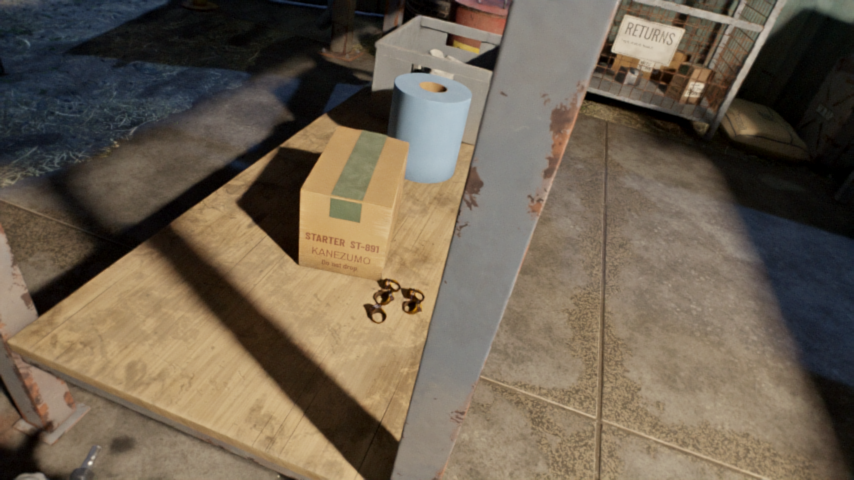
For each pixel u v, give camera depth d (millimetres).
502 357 1044
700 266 1459
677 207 1740
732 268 1481
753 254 1570
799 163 2350
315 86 2055
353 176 796
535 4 242
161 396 601
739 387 1090
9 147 1342
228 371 646
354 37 2710
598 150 2027
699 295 1342
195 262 796
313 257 818
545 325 1144
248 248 845
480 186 305
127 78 1827
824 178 2248
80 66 1843
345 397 645
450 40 1838
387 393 661
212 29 2435
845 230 1833
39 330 645
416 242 940
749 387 1096
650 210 1686
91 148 1406
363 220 765
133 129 1530
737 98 2637
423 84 1093
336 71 2239
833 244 1724
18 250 1048
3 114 1482
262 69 2108
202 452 777
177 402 599
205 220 885
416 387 425
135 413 809
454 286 353
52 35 2039
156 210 1235
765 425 1016
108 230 1147
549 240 1431
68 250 1074
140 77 1853
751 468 926
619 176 1861
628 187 1799
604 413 972
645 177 1895
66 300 691
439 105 1014
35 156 1329
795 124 2749
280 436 587
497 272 335
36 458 726
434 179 1124
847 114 2235
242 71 2052
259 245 856
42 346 627
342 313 763
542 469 854
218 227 876
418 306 782
